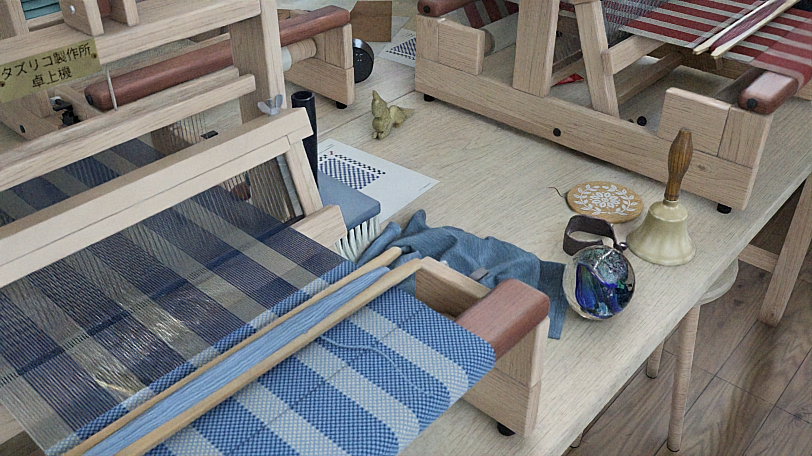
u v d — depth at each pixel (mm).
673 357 1775
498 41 1221
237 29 693
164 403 471
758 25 1042
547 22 1038
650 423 1611
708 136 950
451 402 514
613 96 1059
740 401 1662
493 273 846
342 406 490
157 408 468
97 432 471
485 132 1172
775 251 2120
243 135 631
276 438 469
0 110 1153
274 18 669
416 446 674
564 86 1314
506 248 881
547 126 1115
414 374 514
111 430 459
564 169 1078
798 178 1064
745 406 1650
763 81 919
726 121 929
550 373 748
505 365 638
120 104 913
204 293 609
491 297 583
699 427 1602
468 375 521
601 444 1565
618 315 819
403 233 926
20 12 971
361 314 562
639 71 1368
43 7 2791
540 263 891
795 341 1819
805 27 1069
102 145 603
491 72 1365
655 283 864
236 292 584
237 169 629
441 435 684
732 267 1344
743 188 948
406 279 805
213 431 471
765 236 2180
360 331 547
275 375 511
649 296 845
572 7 1094
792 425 1606
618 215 971
